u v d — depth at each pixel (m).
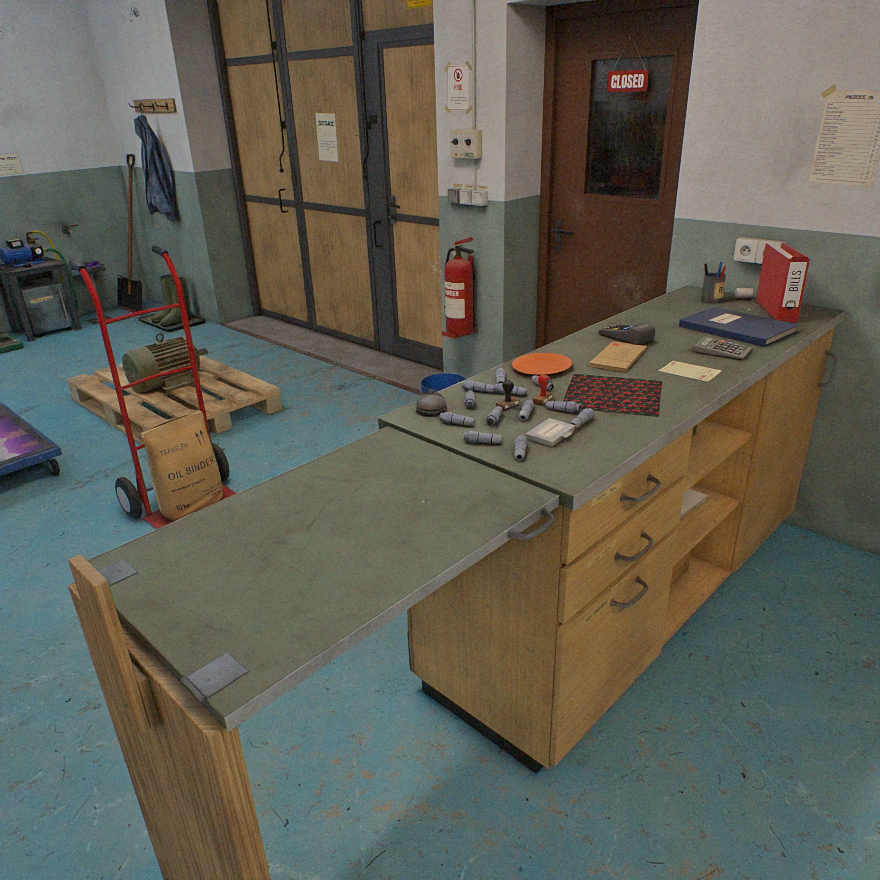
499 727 1.988
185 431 3.142
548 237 3.752
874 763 1.967
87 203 6.163
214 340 5.594
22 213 5.830
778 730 2.077
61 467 3.734
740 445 2.302
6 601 2.741
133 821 1.886
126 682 1.097
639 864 1.736
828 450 2.813
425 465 1.640
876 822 1.812
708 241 2.864
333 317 5.475
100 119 6.046
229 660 1.092
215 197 5.621
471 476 1.587
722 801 1.880
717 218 2.808
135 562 1.335
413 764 2.016
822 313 2.544
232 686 1.046
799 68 2.442
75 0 5.668
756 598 2.606
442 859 1.764
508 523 1.411
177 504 3.150
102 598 1.027
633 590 1.916
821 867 1.714
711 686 2.236
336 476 1.608
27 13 5.466
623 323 2.519
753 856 1.744
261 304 6.141
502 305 3.736
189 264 5.993
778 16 2.433
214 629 1.160
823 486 2.876
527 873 1.726
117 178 6.281
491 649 1.888
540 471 1.576
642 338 2.279
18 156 5.693
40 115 5.722
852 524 2.846
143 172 5.644
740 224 2.754
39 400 4.588
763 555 2.838
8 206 5.745
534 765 1.967
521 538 1.384
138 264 6.632
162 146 5.639
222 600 1.226
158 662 1.134
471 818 1.861
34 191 5.847
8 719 2.214
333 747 2.078
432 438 1.743
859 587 2.642
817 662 2.312
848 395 2.691
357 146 4.648
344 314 5.364
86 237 6.237
